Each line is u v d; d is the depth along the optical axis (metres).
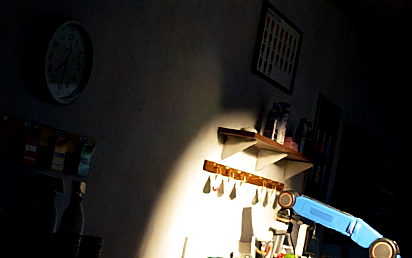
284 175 4.232
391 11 4.591
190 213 3.305
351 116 5.254
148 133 2.907
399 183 6.845
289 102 4.170
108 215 2.738
